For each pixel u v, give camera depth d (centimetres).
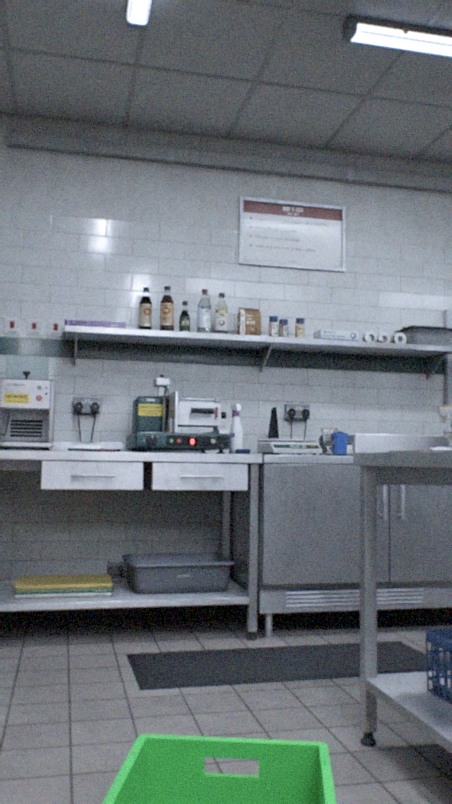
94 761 203.4
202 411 344.6
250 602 344.0
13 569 384.9
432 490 365.2
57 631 355.1
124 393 404.4
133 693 262.9
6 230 396.3
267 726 232.1
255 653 316.5
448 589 368.8
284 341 397.9
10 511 386.6
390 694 203.4
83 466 329.0
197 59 344.2
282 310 428.5
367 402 436.4
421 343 447.1
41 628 360.8
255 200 427.6
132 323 408.1
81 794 183.3
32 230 399.4
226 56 341.3
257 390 421.6
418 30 314.8
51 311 398.6
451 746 169.8
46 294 398.7
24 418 358.7
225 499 405.4
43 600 330.1
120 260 409.1
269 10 306.0
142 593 348.1
